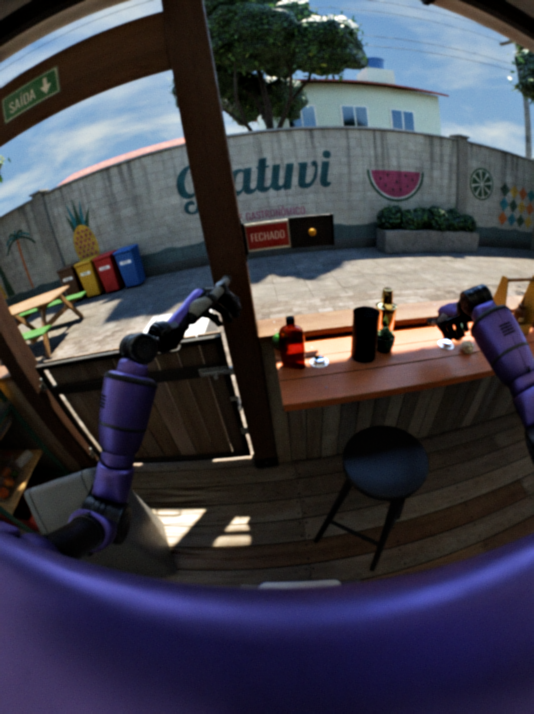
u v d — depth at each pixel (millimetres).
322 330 1205
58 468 1865
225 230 952
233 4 2798
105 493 593
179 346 1281
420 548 1170
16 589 66
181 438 1742
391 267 4622
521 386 511
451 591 60
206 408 1587
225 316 924
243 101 6456
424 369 962
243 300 1120
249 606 73
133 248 5237
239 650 57
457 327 945
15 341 1233
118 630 61
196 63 581
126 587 79
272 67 5126
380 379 959
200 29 495
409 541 1220
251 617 68
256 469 1796
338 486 1601
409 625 54
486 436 1632
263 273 5029
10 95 521
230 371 1369
